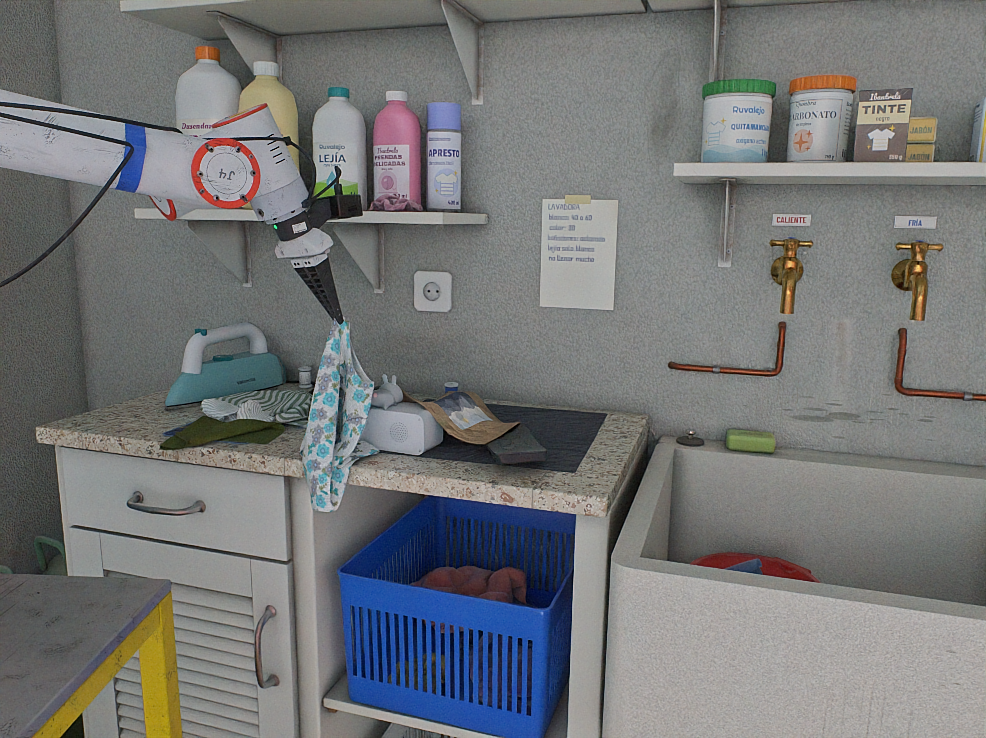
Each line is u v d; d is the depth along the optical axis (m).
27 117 0.754
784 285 1.286
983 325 1.305
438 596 1.195
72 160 0.787
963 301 1.308
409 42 1.521
